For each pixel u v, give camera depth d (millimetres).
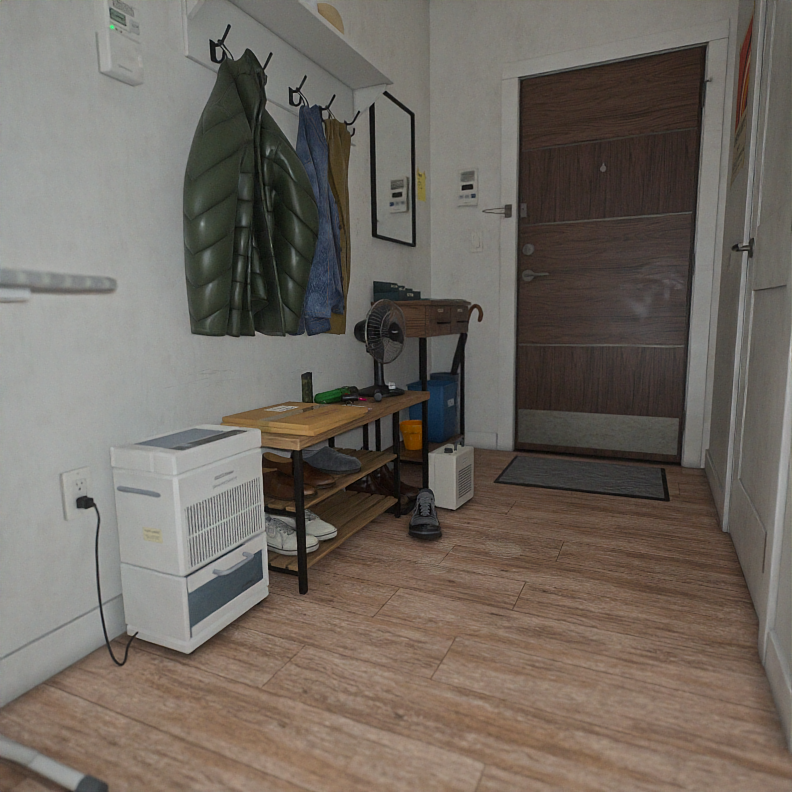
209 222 1423
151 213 1473
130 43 1342
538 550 1897
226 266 1490
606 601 1559
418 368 3198
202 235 1424
